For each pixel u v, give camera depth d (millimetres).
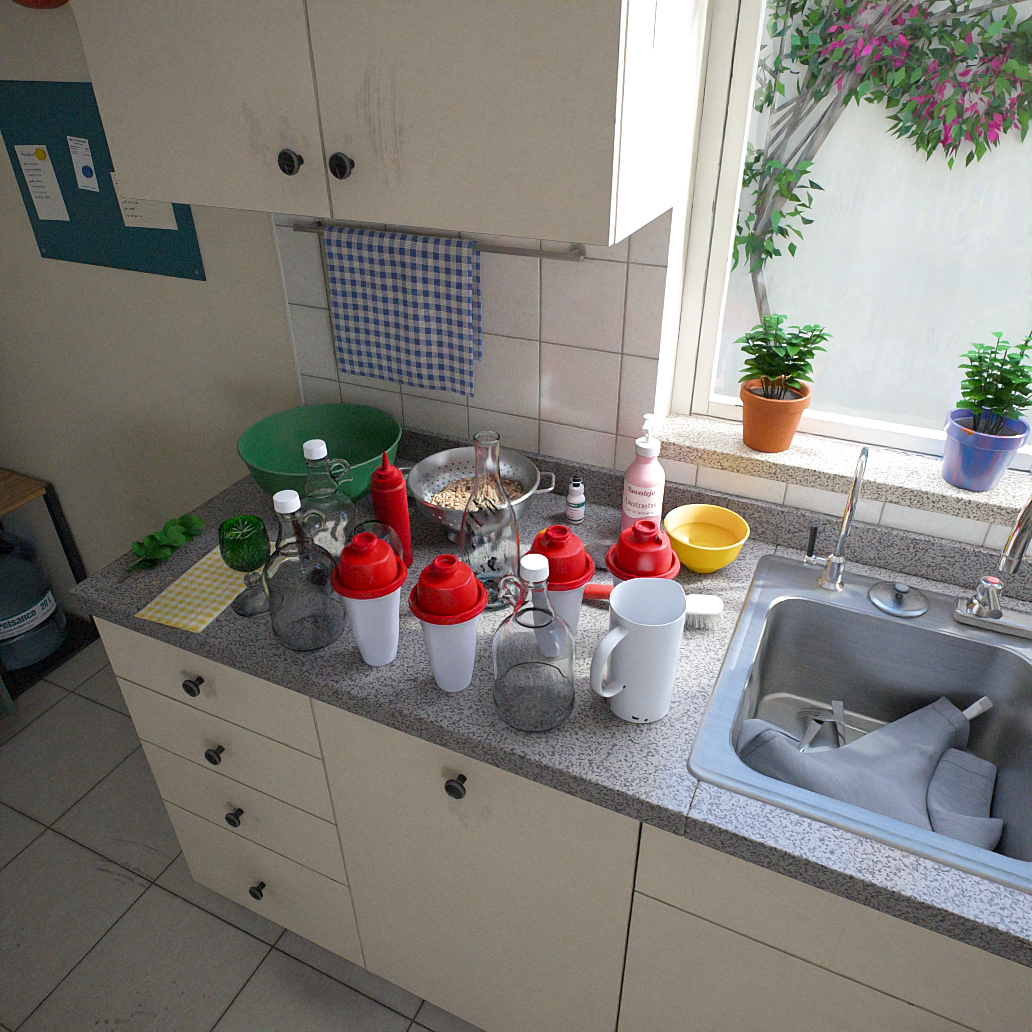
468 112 891
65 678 2370
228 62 991
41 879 1810
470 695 1044
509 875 1141
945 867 826
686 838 901
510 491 1387
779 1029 1042
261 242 1522
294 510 1030
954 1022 892
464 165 924
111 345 1862
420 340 1397
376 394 1581
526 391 1425
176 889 1787
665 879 990
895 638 1179
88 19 1049
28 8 1487
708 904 977
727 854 917
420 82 898
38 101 1581
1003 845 1016
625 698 982
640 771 935
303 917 1535
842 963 924
